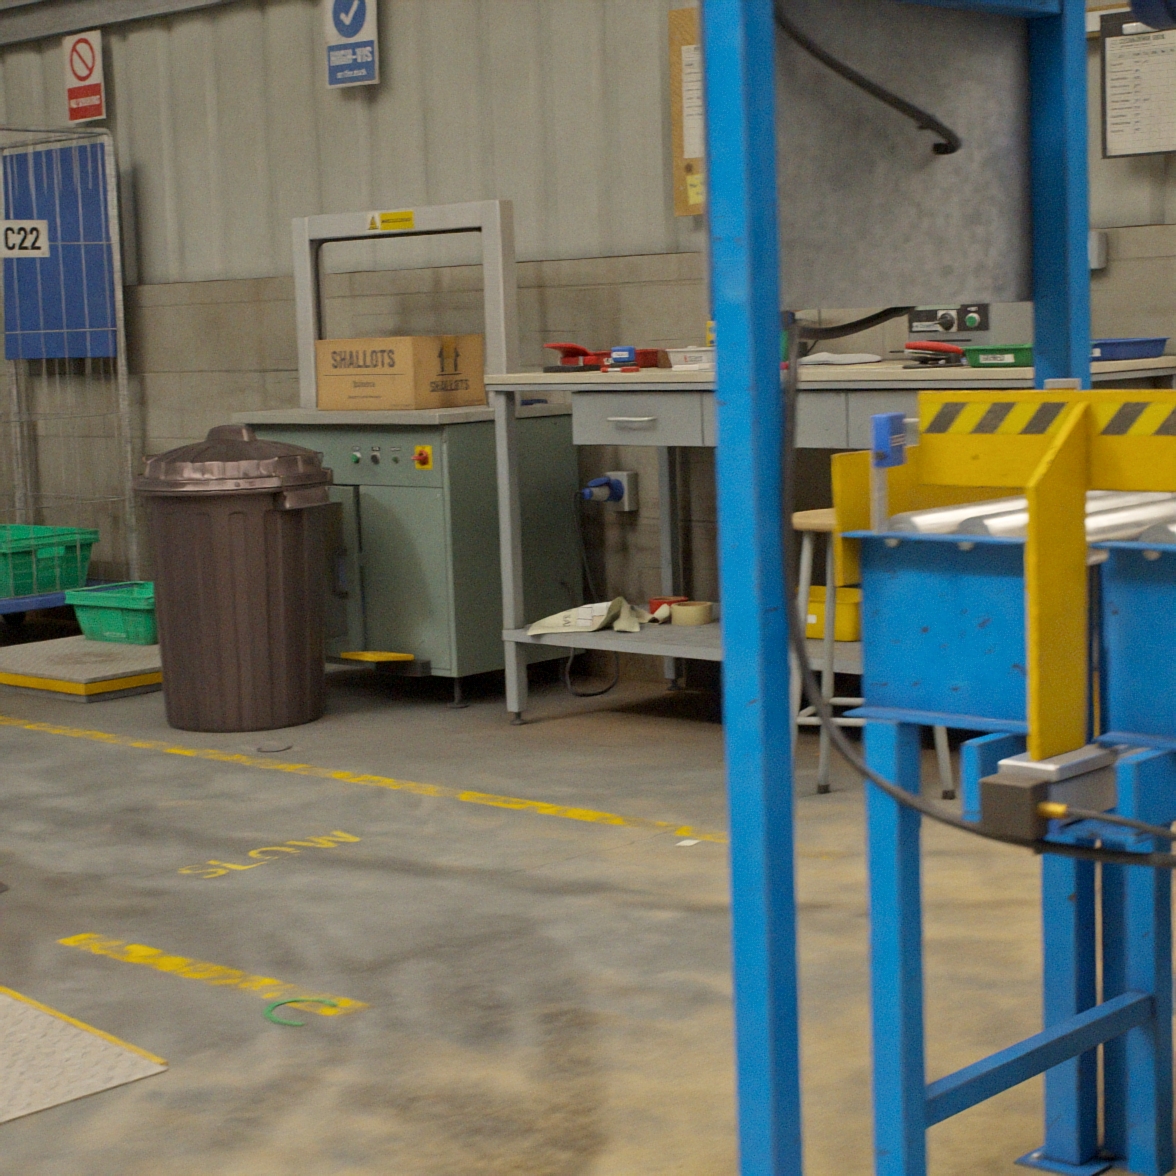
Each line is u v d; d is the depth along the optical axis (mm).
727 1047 3321
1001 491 2485
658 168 6461
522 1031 3431
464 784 5270
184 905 4256
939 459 2203
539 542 6456
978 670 2222
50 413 8308
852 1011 3469
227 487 5919
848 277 2452
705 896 4182
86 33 8076
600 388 5651
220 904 4254
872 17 2460
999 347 4908
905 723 2263
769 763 2315
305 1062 3324
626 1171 2855
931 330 5412
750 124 2242
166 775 5506
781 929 2344
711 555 6406
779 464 2302
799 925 3962
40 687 6752
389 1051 3360
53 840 4843
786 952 2352
